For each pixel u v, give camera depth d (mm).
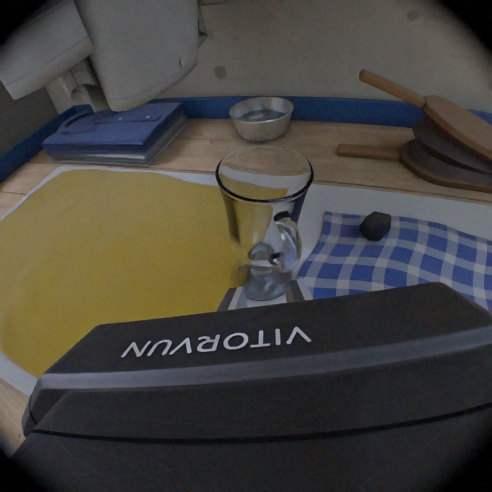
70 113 760
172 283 328
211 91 658
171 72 373
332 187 415
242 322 61
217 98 628
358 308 58
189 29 389
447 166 401
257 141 552
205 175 478
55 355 279
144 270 347
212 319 64
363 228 323
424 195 399
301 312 60
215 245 361
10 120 702
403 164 452
